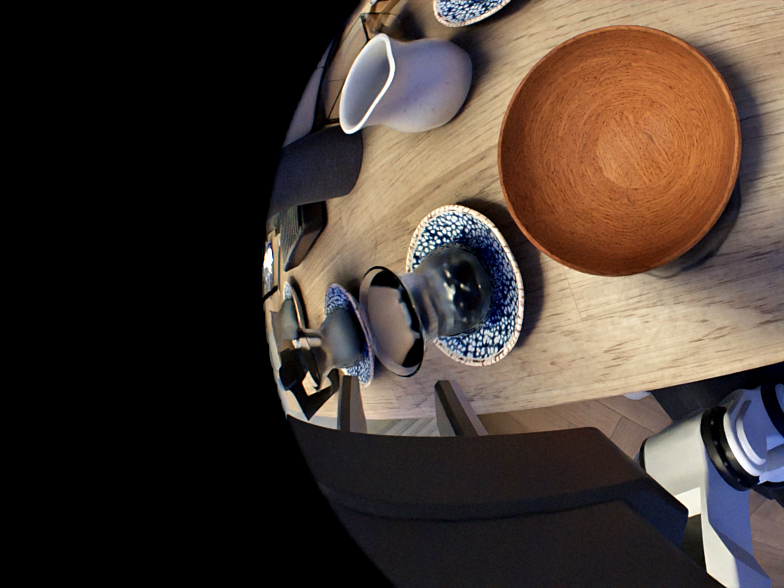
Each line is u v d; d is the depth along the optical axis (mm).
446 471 63
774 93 225
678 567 60
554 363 286
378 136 270
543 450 83
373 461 54
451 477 62
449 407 109
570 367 285
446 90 220
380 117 182
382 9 223
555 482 73
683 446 599
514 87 245
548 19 231
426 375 315
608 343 276
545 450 83
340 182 258
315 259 323
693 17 220
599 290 268
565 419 1396
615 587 52
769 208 241
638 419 1347
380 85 203
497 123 253
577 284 269
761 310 255
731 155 193
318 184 224
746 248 248
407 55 176
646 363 275
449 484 60
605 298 269
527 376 293
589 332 276
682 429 626
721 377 1081
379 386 337
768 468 946
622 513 72
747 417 646
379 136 270
